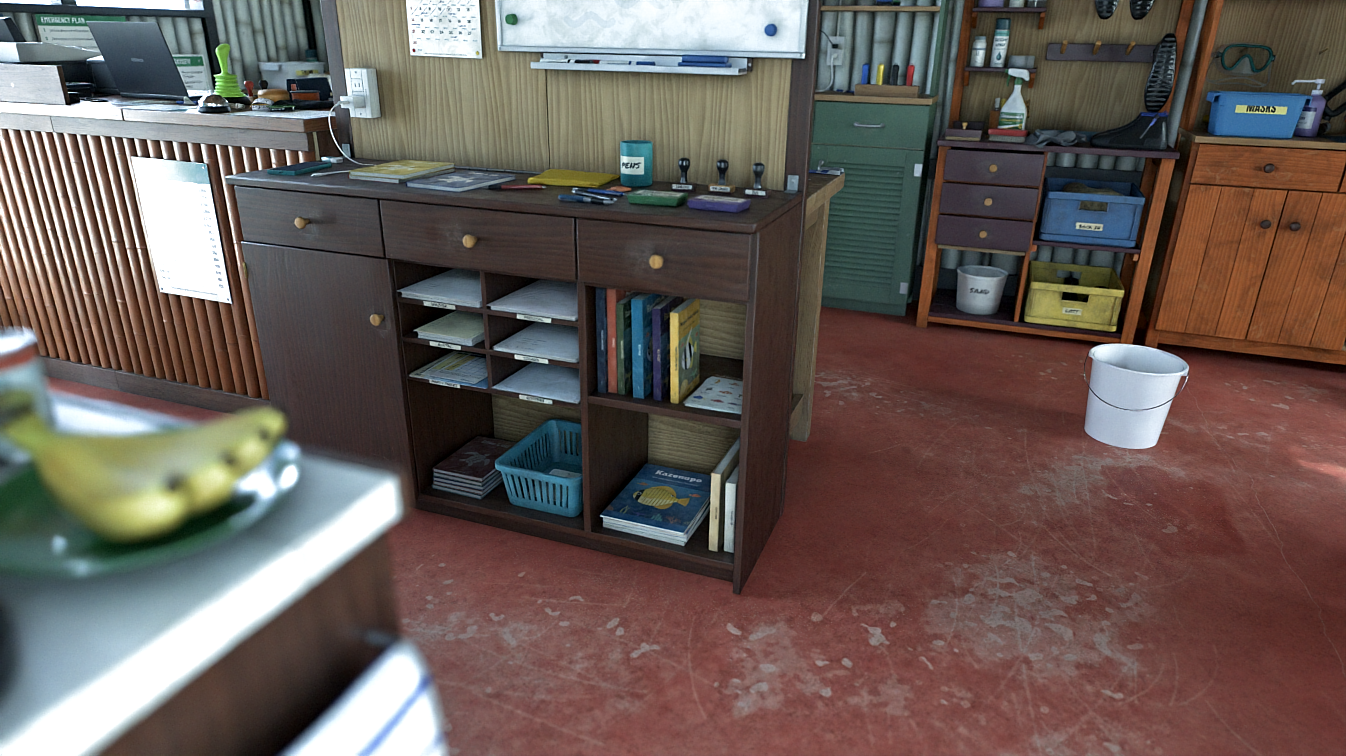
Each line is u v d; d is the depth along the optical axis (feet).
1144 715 5.269
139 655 1.496
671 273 5.553
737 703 5.308
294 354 7.018
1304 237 10.339
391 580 2.206
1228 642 5.927
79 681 1.429
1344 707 5.361
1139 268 11.036
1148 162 11.651
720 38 6.103
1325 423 9.406
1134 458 8.535
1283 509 7.643
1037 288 11.561
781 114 6.178
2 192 9.284
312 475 2.102
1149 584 6.548
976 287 11.967
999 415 9.464
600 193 6.072
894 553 6.887
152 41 8.744
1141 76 11.411
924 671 5.605
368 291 6.505
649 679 5.493
